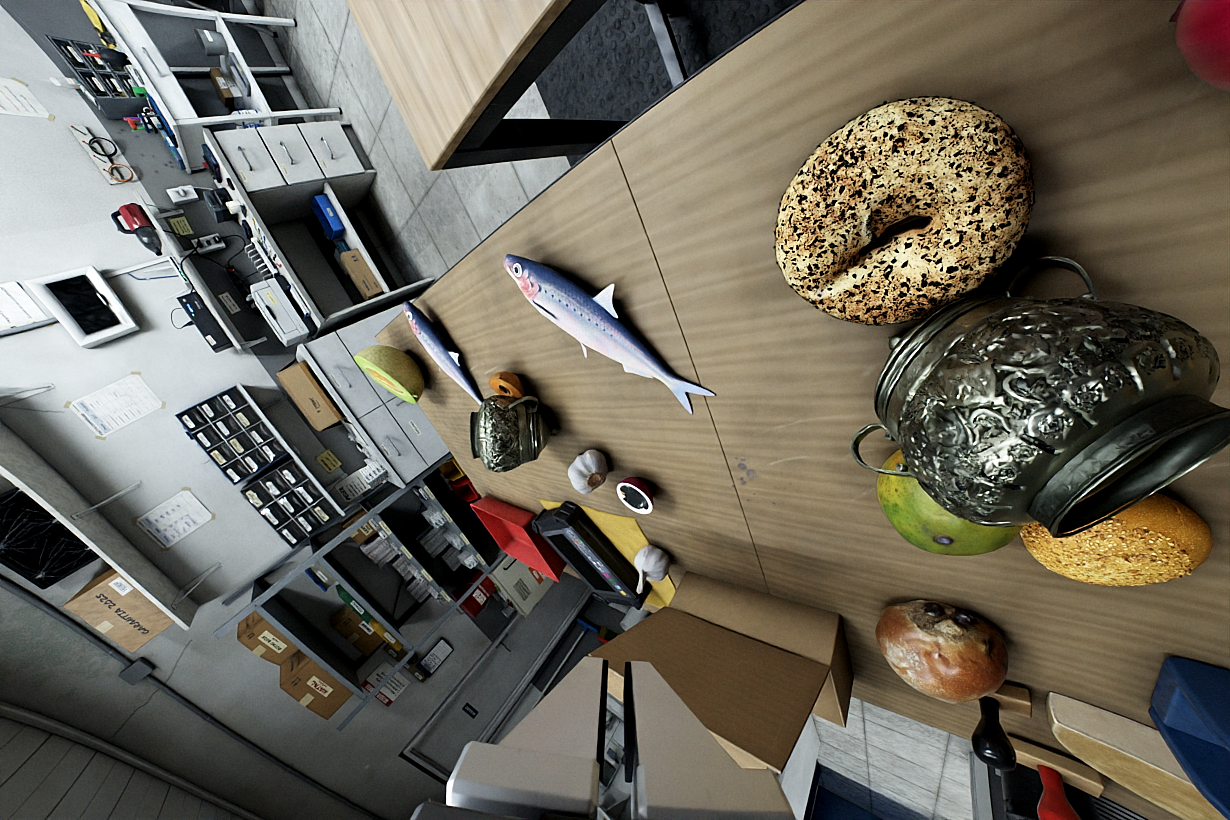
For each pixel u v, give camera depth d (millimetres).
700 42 808
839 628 354
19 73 1220
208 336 1571
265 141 1542
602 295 305
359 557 2160
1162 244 119
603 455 463
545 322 396
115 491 1383
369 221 2311
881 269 167
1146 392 90
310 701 1628
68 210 1297
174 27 1542
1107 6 101
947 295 152
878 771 2300
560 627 3369
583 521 601
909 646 271
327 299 2101
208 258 1661
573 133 482
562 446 530
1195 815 209
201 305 1553
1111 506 120
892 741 1969
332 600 2024
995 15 116
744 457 328
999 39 119
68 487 1250
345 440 2157
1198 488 146
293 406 1964
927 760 1857
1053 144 125
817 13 147
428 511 2299
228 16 1437
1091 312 103
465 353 557
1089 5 103
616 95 996
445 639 2513
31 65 1239
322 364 1753
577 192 282
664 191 241
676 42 759
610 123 548
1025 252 148
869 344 215
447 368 571
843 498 286
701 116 202
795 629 371
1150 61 102
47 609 1191
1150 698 208
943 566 260
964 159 123
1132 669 205
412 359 692
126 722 1318
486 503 883
